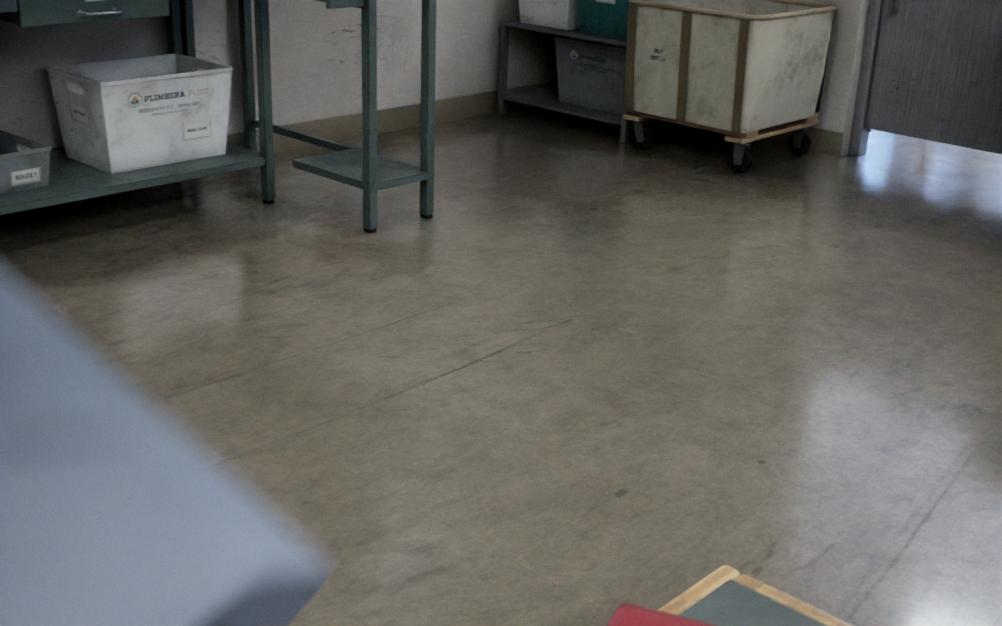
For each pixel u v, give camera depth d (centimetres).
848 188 457.4
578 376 285.7
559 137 519.2
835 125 503.4
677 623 47.5
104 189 362.7
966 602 204.5
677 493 235.5
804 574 210.6
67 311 311.9
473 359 292.8
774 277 358.0
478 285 341.9
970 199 449.2
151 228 379.4
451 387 277.3
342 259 358.5
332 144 426.3
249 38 445.4
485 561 210.7
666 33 471.1
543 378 283.9
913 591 207.0
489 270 354.2
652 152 499.9
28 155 353.5
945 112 477.8
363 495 230.3
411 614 195.5
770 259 373.7
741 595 63.6
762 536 221.9
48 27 395.5
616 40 503.3
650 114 491.2
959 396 283.2
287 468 239.0
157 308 316.2
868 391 284.0
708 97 466.6
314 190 427.1
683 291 343.6
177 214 394.3
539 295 336.1
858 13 484.5
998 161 508.2
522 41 563.5
